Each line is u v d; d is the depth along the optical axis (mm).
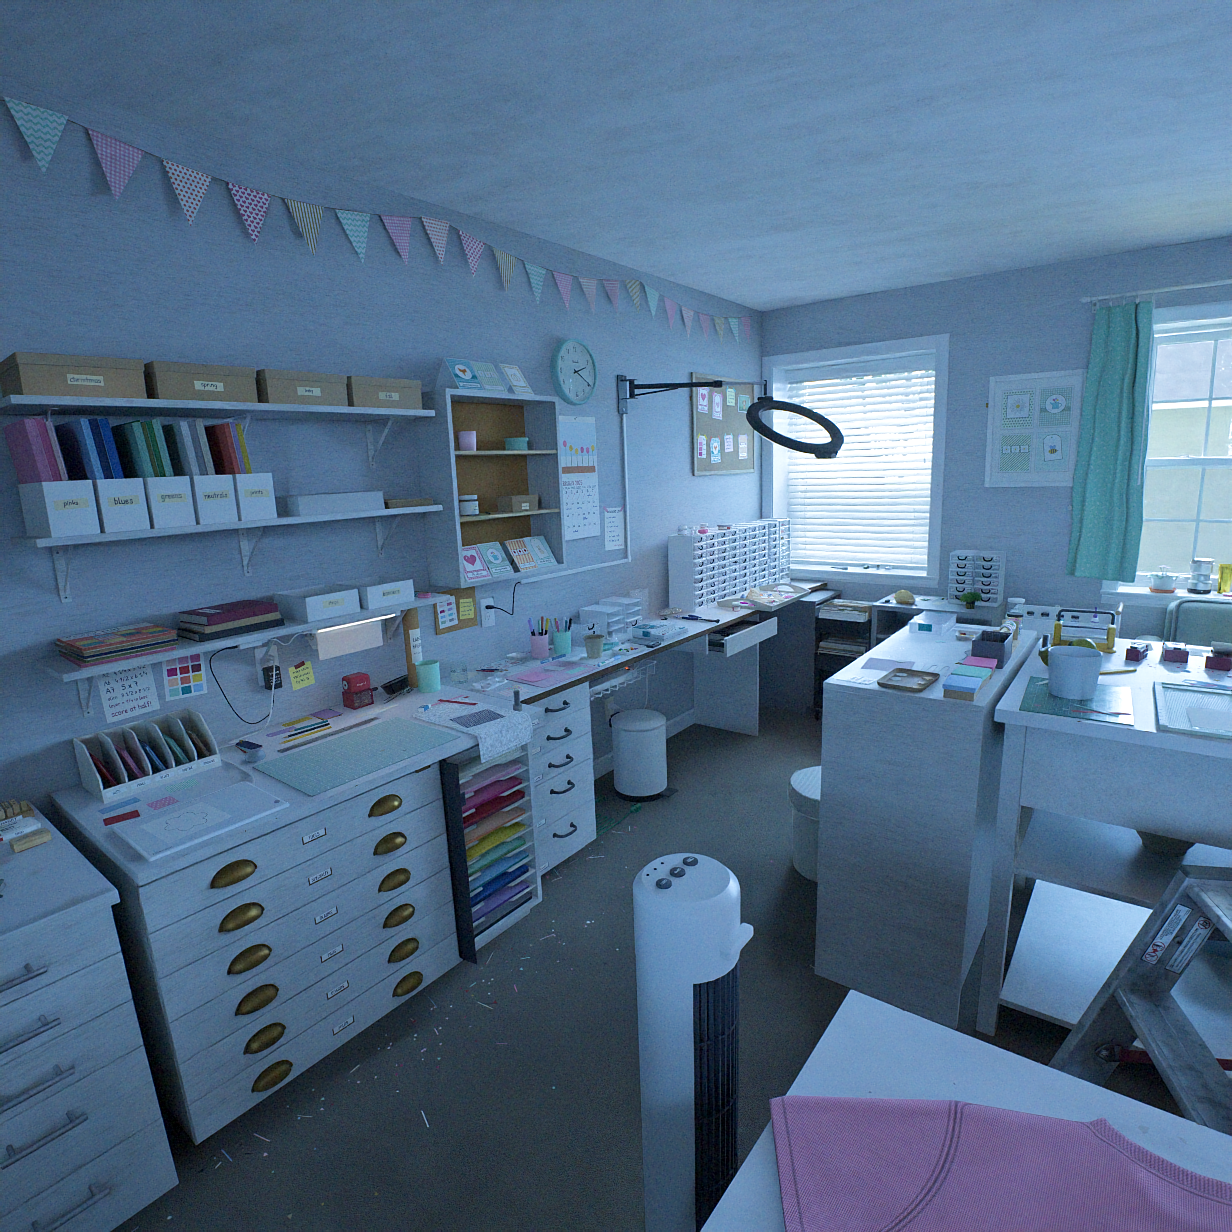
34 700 1674
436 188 2311
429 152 2045
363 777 1758
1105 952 1918
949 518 3964
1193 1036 1126
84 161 1641
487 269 2661
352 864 1772
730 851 2772
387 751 1914
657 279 3517
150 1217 1404
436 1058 1817
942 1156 682
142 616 1850
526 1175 1492
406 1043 1870
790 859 2695
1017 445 3680
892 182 2392
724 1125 875
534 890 2387
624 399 3374
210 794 1667
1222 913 1098
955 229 2904
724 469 4199
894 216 2735
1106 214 2732
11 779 1649
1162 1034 1136
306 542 2199
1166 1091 1600
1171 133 2019
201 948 1488
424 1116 1644
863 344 4059
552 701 2531
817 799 2460
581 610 3241
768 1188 665
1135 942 1243
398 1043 1870
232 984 1548
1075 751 1581
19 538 1548
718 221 2744
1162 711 1523
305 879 1672
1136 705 1607
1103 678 1813
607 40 1533
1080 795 1590
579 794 2704
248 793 1667
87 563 1738
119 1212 1337
